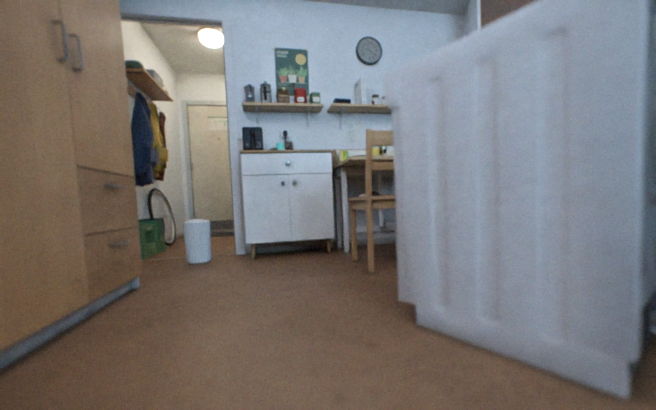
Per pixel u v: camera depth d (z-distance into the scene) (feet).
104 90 4.510
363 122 9.240
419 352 2.737
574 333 2.211
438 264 3.097
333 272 6.012
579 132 2.106
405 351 2.768
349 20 8.997
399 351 2.773
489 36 2.532
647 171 2.171
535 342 2.418
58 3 3.636
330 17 8.882
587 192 2.094
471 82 2.680
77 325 3.764
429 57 2.994
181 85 15.056
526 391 2.130
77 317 3.876
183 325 3.609
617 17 1.925
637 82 1.873
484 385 2.216
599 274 2.075
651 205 2.345
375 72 9.235
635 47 1.871
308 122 8.856
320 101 8.950
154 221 9.541
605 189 2.020
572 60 2.111
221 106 15.479
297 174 7.795
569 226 2.188
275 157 7.665
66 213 3.524
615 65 1.944
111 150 4.607
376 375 2.409
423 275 3.242
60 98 3.544
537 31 2.262
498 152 2.542
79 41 3.812
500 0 9.062
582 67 2.071
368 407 2.038
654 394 2.063
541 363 2.395
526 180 2.389
